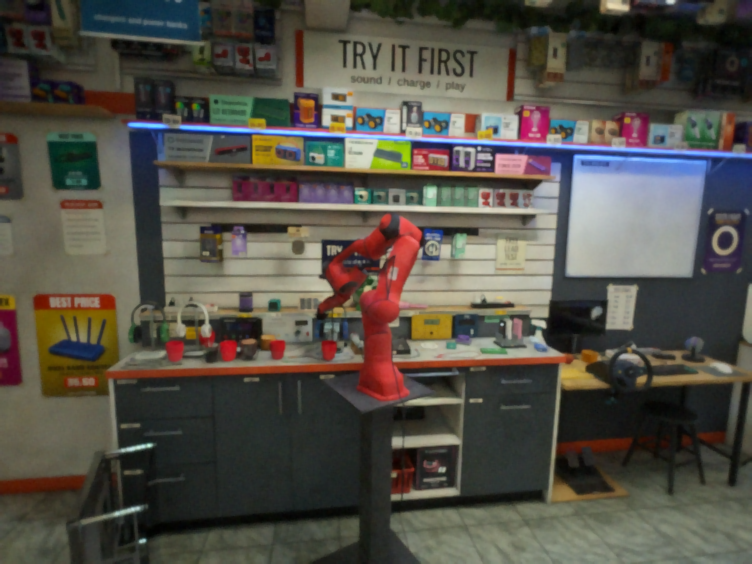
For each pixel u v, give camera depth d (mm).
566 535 2078
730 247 2792
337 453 2076
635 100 2527
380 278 1556
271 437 2012
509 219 2535
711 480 2562
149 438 1925
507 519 2187
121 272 2247
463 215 2488
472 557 1929
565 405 2782
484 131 2259
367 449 1635
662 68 2378
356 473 2107
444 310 2416
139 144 2170
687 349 2637
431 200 2307
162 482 1964
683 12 2416
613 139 2377
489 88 2396
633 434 2898
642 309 2765
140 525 2039
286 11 2184
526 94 2421
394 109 2337
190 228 2267
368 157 2182
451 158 2257
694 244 2734
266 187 2166
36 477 2335
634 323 2771
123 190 2190
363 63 2273
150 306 2000
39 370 2256
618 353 2122
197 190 2245
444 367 2095
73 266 2207
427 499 2257
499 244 2542
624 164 2582
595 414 2828
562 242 2608
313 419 2031
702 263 2783
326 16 2076
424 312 2399
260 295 2376
